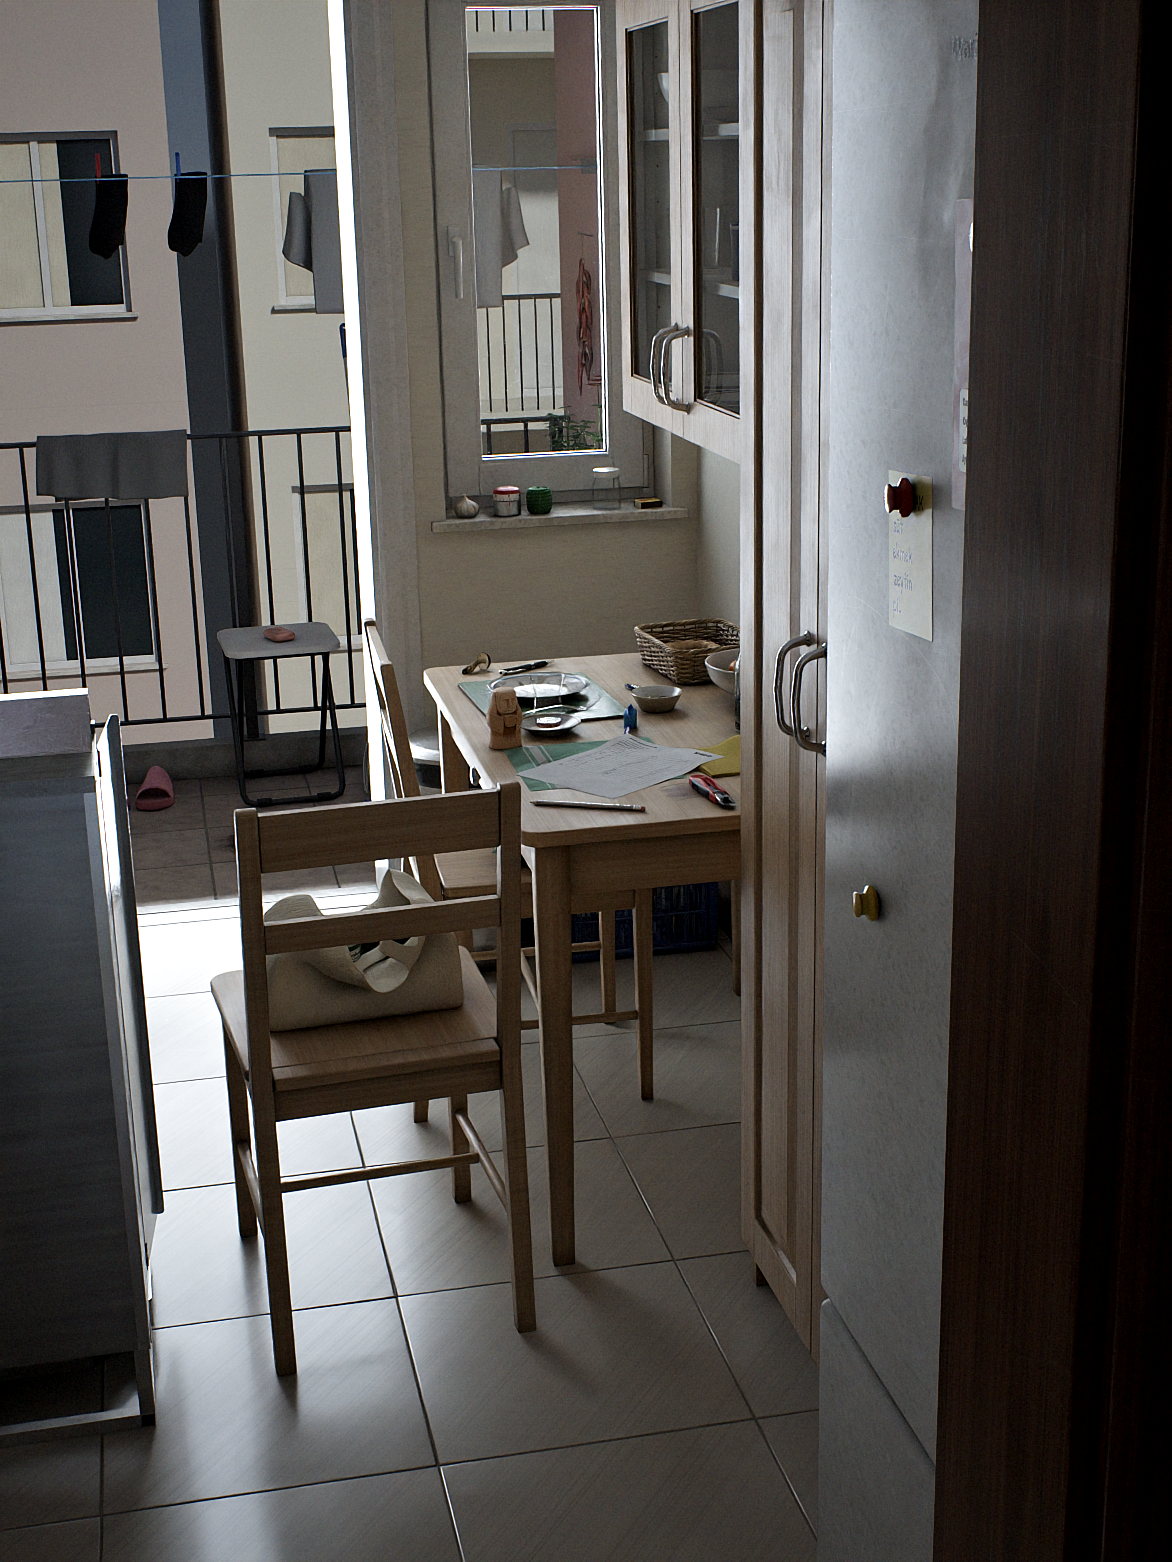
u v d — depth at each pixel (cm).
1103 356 83.8
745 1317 315.9
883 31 150.6
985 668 98.5
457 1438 287.5
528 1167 364.9
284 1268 300.4
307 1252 338.0
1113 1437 95.8
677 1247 336.8
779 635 277.0
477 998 321.1
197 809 574.7
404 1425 290.7
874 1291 177.1
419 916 290.7
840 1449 190.8
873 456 160.2
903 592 156.2
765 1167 306.1
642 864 316.4
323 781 598.3
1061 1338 96.2
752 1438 286.0
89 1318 285.1
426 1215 349.0
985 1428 106.8
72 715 275.0
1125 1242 92.8
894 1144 168.9
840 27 159.3
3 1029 270.9
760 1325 313.7
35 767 268.5
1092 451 85.5
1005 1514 105.0
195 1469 281.9
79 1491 277.7
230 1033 310.9
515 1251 310.2
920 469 150.7
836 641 172.7
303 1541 266.5
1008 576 95.0
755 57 266.1
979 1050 103.4
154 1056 414.5
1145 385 82.6
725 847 318.6
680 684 389.8
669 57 339.6
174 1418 293.6
